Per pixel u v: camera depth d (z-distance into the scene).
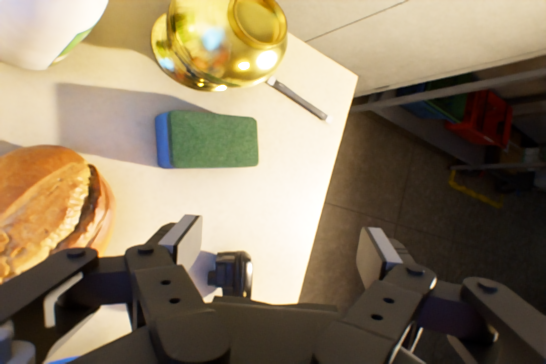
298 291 0.479
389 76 1.501
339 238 1.860
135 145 0.358
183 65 0.372
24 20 0.223
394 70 1.450
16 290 0.097
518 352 0.092
